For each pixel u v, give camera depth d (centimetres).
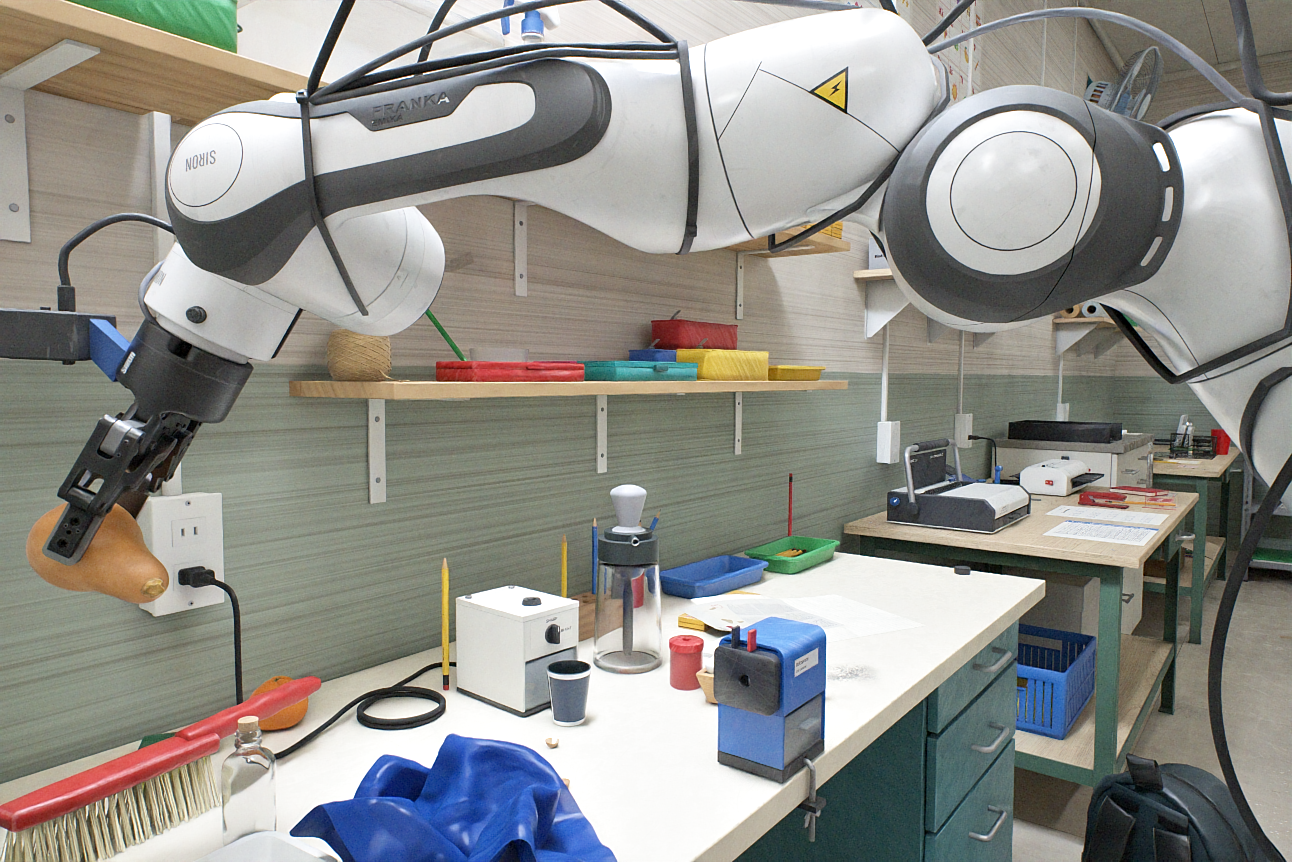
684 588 147.1
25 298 82.3
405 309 57.3
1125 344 557.9
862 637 126.3
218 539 93.7
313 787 79.9
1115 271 37.5
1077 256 36.0
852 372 234.5
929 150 37.5
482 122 44.3
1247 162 38.5
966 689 138.5
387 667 112.4
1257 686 324.1
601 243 148.6
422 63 44.9
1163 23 460.9
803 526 215.1
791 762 82.4
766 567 168.4
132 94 83.0
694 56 46.3
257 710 81.0
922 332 276.3
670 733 92.1
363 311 54.9
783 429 204.4
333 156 45.5
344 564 111.0
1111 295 42.5
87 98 84.4
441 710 96.6
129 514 62.8
